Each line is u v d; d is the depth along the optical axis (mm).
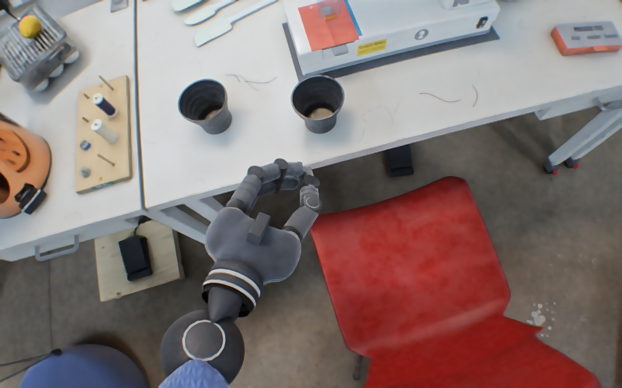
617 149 1318
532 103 622
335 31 627
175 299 1312
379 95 660
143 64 752
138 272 1237
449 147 1399
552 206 1275
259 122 668
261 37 738
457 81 653
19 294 1384
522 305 1174
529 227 1260
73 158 690
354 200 1368
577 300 1155
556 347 1113
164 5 810
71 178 674
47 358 1111
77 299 1351
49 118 735
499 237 1261
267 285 1294
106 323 1307
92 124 625
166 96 713
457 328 766
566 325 1132
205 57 737
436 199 861
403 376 671
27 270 1417
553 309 1156
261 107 679
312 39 626
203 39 745
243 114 678
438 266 821
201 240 1049
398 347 763
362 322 793
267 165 456
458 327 767
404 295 811
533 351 578
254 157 644
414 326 789
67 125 721
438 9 623
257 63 716
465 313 782
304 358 1197
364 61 680
